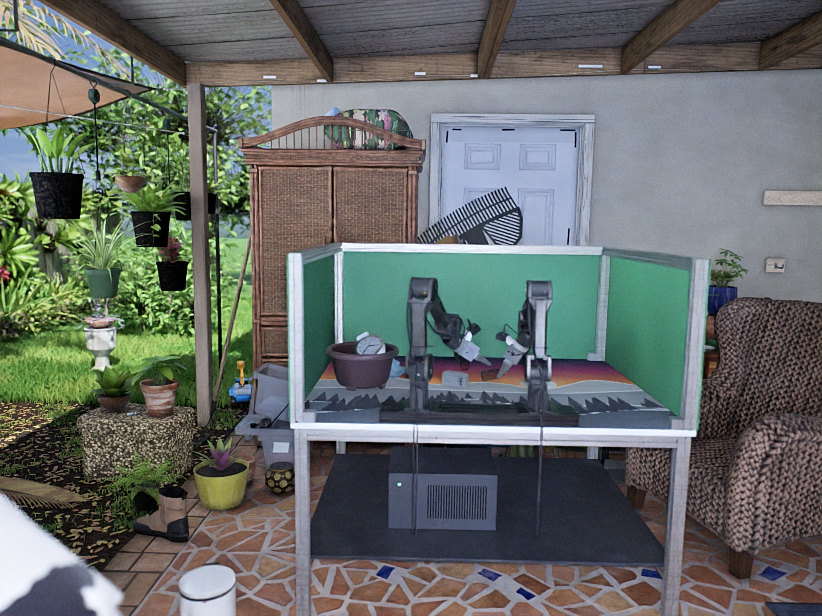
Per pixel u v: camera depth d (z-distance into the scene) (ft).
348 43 12.558
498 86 13.663
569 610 7.720
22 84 10.908
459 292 10.480
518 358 8.135
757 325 10.669
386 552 7.509
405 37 12.199
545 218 14.154
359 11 10.622
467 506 8.044
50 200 9.704
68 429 14.075
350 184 12.337
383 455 10.635
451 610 7.687
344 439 7.077
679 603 7.895
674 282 7.611
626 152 13.754
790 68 13.300
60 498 10.500
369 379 8.304
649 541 7.859
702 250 13.974
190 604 6.419
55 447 12.960
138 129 36.155
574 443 7.029
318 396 8.094
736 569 8.477
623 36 12.576
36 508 10.230
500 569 8.616
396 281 10.478
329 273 9.791
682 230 13.932
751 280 14.024
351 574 8.441
